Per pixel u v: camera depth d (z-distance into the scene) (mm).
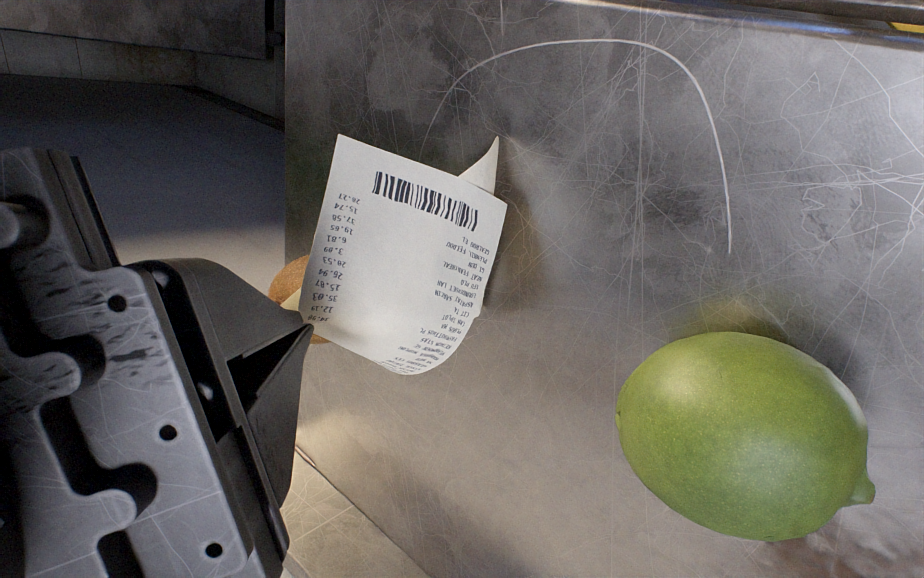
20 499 64
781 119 151
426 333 190
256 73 1777
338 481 391
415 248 180
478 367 261
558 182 203
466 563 316
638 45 170
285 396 114
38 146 1048
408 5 224
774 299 166
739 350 142
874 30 134
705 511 139
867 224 145
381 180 176
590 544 246
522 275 227
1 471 63
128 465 71
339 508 379
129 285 68
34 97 1406
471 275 199
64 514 65
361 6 242
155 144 1220
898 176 138
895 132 136
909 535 160
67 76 1730
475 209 198
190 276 82
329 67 268
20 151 63
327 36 262
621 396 169
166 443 71
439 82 226
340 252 162
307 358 369
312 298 153
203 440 72
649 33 166
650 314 194
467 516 301
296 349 135
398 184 179
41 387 63
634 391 156
